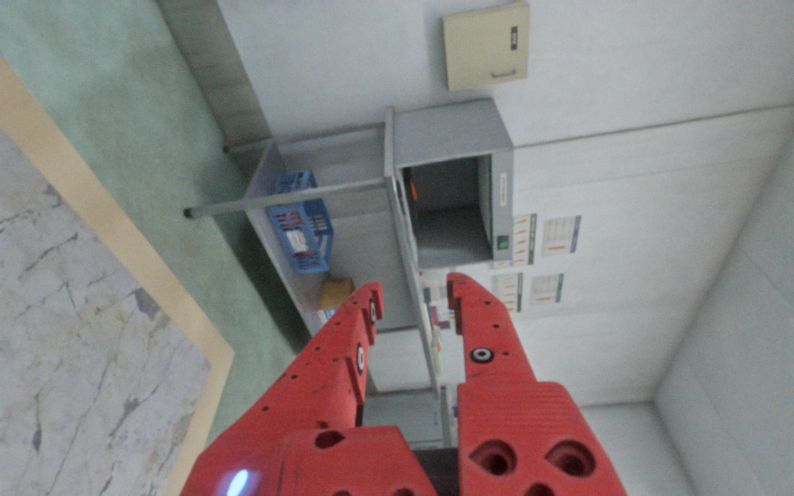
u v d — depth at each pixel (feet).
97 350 1.016
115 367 1.062
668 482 11.376
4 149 0.857
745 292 8.282
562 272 8.967
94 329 1.015
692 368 10.521
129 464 1.066
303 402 0.277
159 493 1.154
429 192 7.323
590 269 8.911
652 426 12.478
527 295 9.477
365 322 0.381
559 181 7.363
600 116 6.535
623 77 6.122
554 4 5.462
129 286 1.144
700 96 6.330
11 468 0.792
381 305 0.418
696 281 9.205
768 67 6.043
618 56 5.918
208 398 1.438
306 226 6.014
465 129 5.619
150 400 1.166
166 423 1.217
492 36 5.457
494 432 0.192
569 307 9.789
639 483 11.477
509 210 5.768
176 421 1.260
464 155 5.170
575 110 6.464
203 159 6.026
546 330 10.405
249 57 5.881
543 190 7.492
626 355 11.218
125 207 4.404
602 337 10.635
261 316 7.205
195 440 1.341
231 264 6.426
